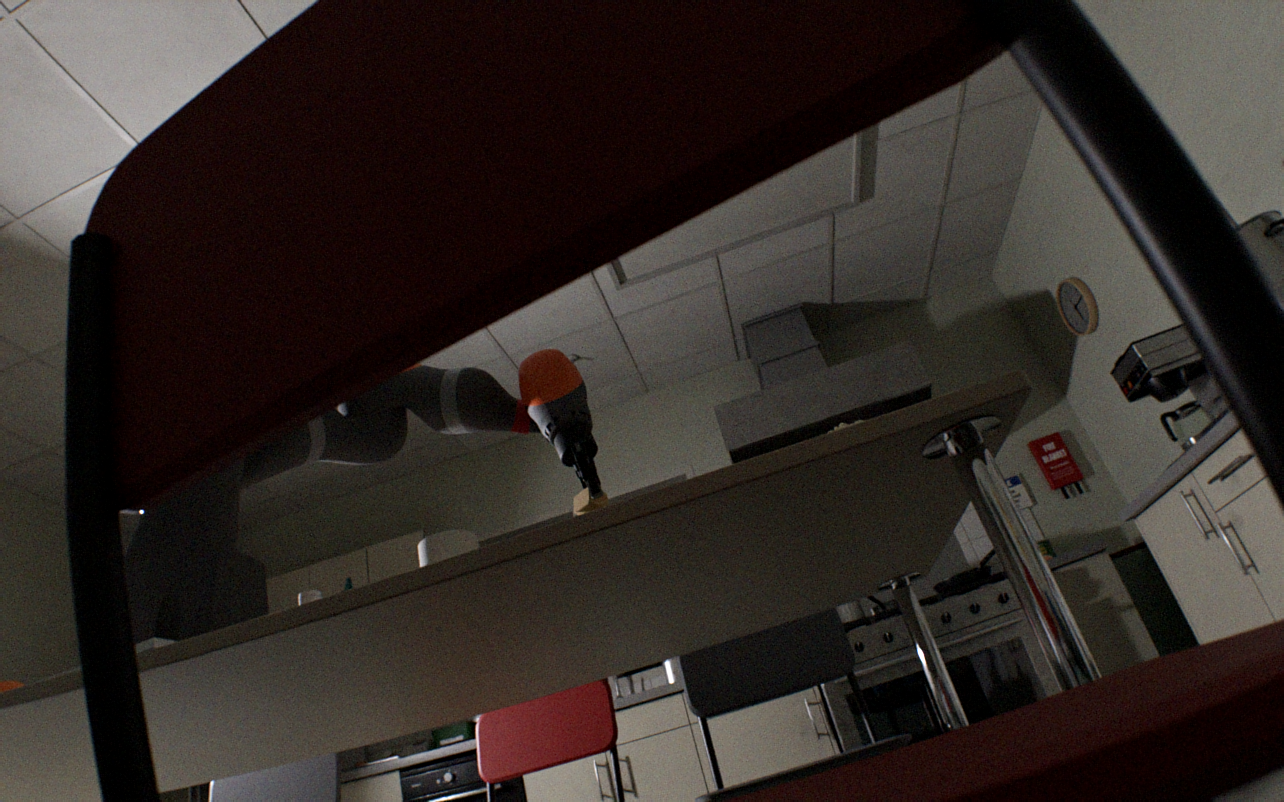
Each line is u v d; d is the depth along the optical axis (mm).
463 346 3675
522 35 252
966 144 3310
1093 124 162
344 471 4444
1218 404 2369
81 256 313
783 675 1726
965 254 4109
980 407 706
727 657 1781
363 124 273
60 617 3681
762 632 1800
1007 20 176
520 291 229
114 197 338
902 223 3713
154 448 275
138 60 2030
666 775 2988
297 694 1010
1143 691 165
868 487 831
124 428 287
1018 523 689
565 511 4287
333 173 273
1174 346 2373
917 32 195
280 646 802
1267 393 137
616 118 227
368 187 263
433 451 4506
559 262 224
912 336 4305
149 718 958
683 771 2981
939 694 1252
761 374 4073
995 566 3599
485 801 3082
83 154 2227
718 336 4199
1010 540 684
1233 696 110
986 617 2852
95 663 247
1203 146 2285
